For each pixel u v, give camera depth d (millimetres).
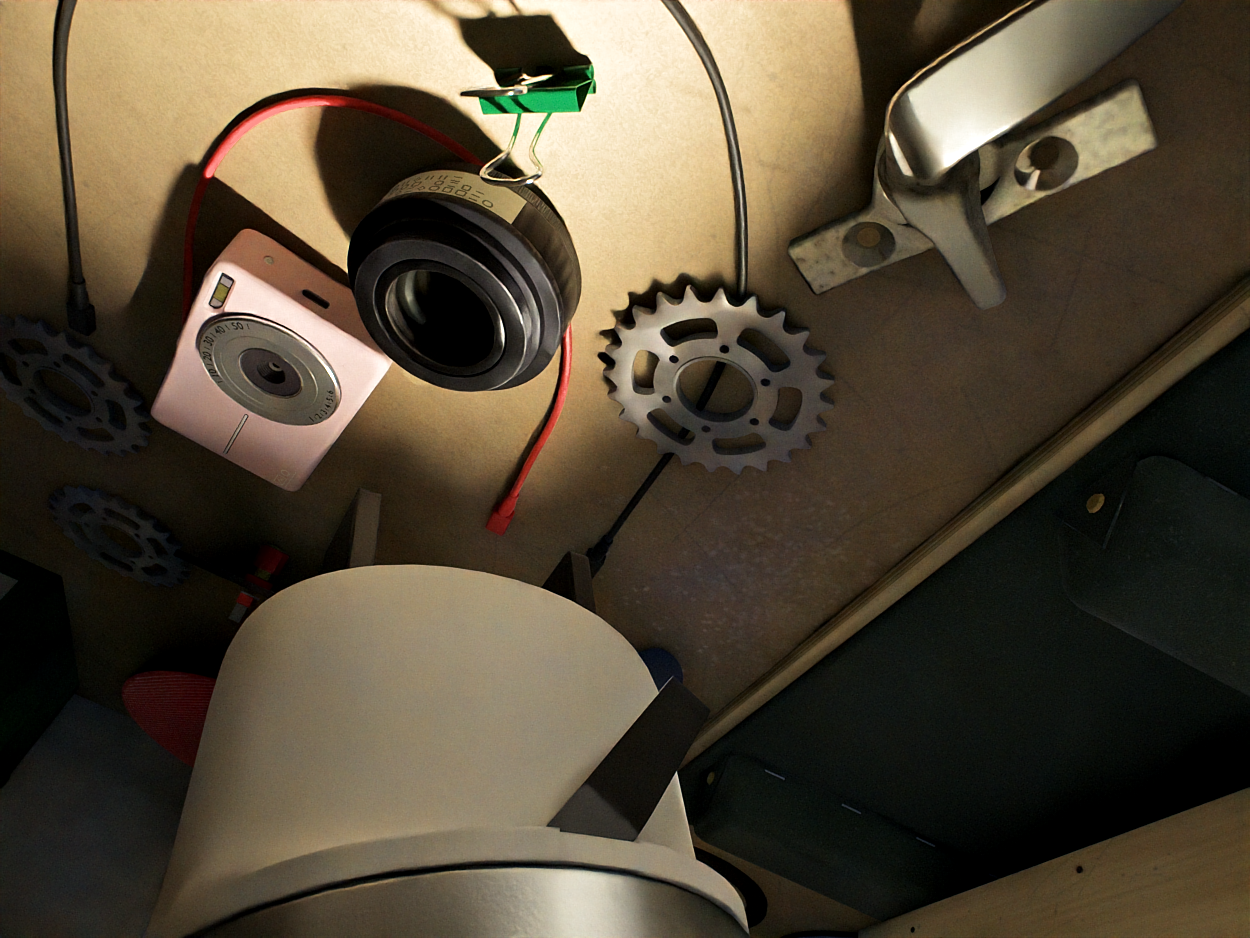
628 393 283
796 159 221
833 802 401
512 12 213
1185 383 222
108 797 590
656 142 227
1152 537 217
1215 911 258
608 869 95
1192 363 222
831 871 390
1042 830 387
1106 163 199
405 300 253
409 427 329
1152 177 203
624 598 371
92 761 598
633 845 98
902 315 244
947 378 255
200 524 414
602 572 362
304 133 251
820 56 203
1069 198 211
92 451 393
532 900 88
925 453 276
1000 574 283
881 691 344
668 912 95
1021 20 164
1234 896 255
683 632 377
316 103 240
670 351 267
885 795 399
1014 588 285
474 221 229
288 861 91
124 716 621
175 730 487
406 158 249
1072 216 214
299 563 416
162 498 406
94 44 248
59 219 299
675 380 273
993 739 348
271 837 99
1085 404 250
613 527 334
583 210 246
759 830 382
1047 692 319
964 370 252
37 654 506
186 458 379
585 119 227
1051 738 338
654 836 120
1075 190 209
